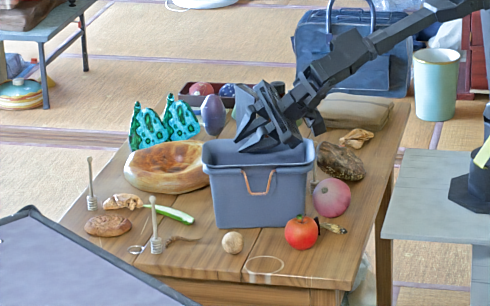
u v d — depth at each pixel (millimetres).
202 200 2608
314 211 2542
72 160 4679
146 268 2363
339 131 2927
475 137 4756
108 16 6349
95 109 5156
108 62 5695
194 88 3115
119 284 1534
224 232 2470
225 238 2371
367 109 2936
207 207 2576
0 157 4728
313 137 2899
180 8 6439
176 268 2348
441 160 2815
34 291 1525
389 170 2731
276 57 5682
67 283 1540
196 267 2341
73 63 5698
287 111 2434
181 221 2508
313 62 2411
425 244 3972
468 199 2604
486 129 2624
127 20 6276
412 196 2648
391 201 2629
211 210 2563
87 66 5577
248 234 2458
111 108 5160
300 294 2349
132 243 2439
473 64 5056
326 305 2346
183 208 2576
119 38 6013
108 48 5880
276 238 2438
